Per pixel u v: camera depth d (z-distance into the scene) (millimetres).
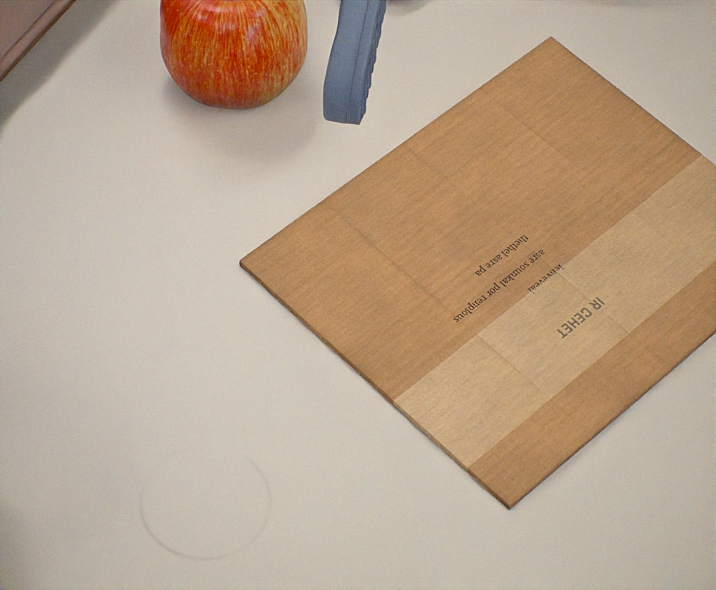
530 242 1013
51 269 1000
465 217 1021
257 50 1020
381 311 987
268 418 955
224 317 987
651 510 933
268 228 1018
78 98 1063
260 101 1052
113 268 1002
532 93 1069
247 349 977
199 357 974
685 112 1070
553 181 1036
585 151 1047
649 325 987
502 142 1049
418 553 917
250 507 928
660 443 953
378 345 976
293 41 1034
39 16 1090
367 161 1044
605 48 1094
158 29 1092
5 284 994
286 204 1027
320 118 1060
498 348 977
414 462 944
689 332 985
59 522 920
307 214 1019
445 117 1057
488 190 1031
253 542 918
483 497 934
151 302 991
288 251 1006
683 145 1052
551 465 940
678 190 1035
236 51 1018
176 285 997
